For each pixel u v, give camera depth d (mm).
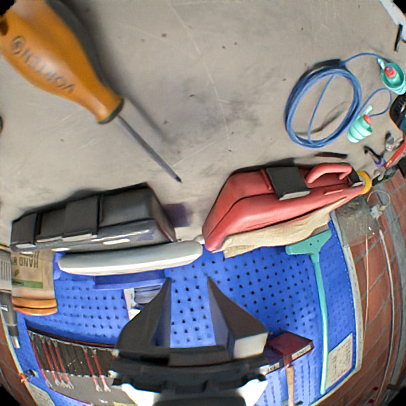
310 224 234
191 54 64
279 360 275
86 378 255
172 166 154
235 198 179
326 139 130
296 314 470
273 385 320
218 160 162
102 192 161
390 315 415
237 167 182
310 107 110
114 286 309
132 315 429
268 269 549
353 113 92
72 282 448
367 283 516
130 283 320
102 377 277
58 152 92
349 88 85
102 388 250
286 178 182
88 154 108
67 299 413
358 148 190
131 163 134
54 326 339
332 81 81
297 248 483
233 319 80
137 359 52
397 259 609
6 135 50
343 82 80
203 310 473
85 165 117
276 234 228
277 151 167
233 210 185
